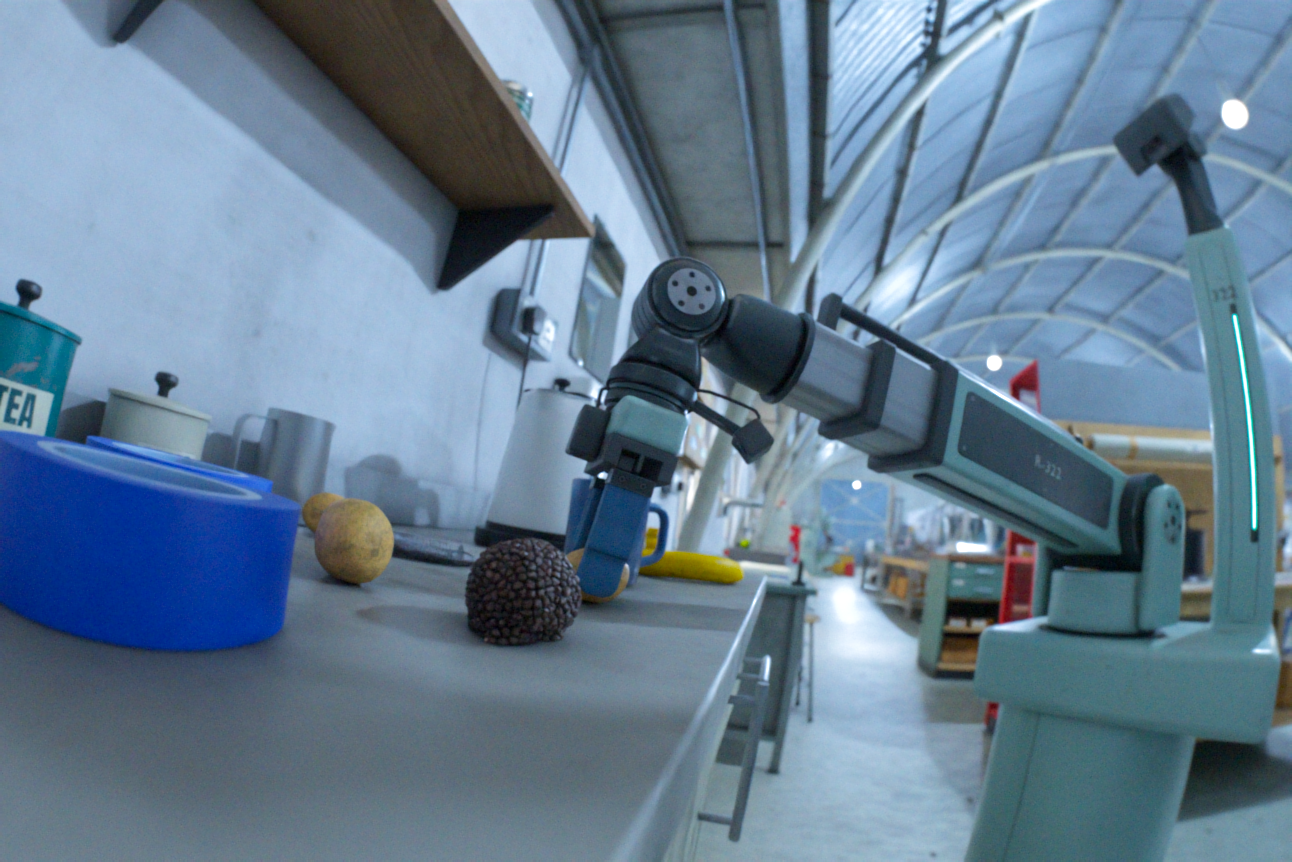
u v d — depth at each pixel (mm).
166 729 76
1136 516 442
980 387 445
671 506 2640
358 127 624
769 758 1999
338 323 639
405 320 766
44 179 276
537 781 104
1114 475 470
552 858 75
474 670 177
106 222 339
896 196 3578
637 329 453
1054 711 434
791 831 1383
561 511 678
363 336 685
